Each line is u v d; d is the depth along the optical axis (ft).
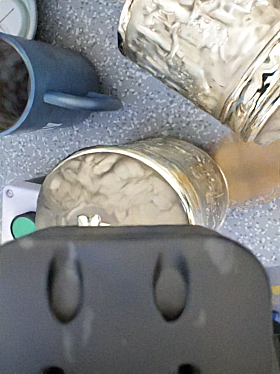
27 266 0.211
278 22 0.671
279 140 1.026
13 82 1.194
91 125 1.215
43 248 0.212
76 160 0.830
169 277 0.219
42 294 0.210
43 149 1.292
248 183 1.073
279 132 0.774
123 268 0.212
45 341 0.209
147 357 0.210
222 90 0.751
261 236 1.086
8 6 1.216
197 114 1.093
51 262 0.213
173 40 0.748
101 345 0.209
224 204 1.047
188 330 0.211
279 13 0.675
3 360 0.208
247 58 0.694
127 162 0.790
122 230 0.256
